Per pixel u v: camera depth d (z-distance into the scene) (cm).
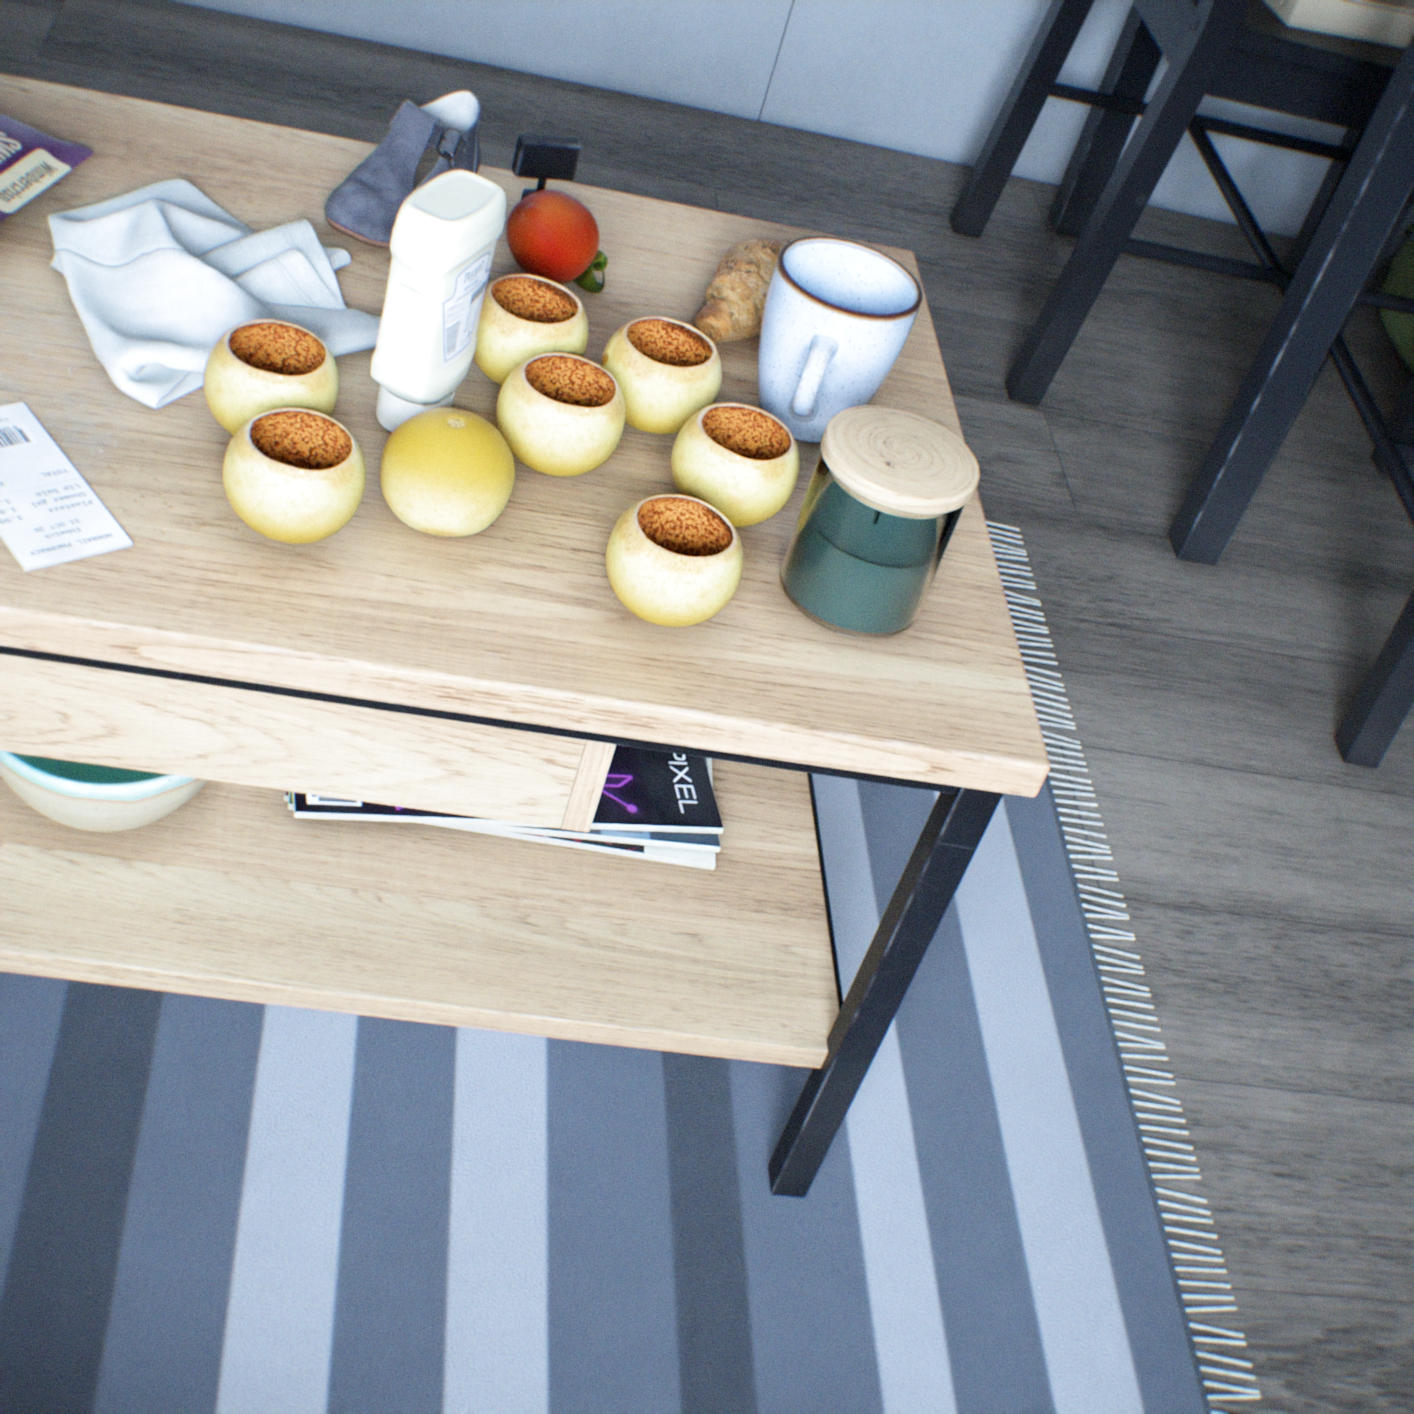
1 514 102.7
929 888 116.6
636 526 105.9
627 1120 137.8
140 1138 127.2
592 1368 123.2
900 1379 127.9
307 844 130.2
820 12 251.5
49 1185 123.1
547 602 108.7
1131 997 159.3
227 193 131.8
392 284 109.6
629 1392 122.6
